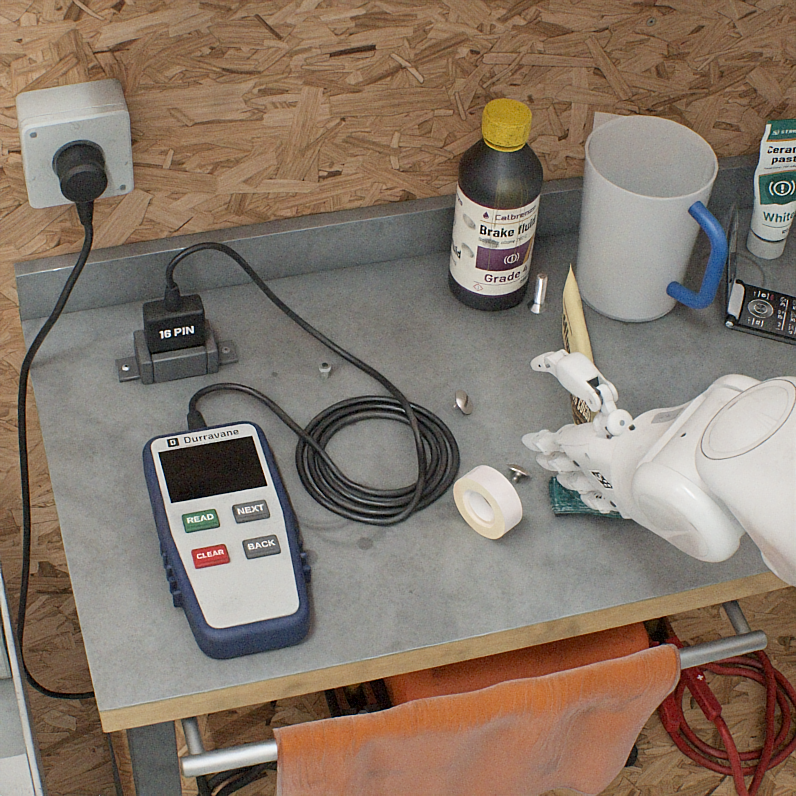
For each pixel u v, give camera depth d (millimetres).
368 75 1366
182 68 1309
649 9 1393
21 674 1385
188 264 1435
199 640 1195
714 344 1447
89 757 1984
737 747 1797
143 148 1356
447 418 1374
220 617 1189
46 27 1244
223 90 1336
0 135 1304
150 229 1421
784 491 879
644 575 1274
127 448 1336
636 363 1427
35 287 1404
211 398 1376
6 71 1262
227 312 1445
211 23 1285
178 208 1413
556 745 1294
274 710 1807
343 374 1402
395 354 1420
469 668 1613
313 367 1405
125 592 1240
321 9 1305
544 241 1526
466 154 1382
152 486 1272
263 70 1333
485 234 1395
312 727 1213
